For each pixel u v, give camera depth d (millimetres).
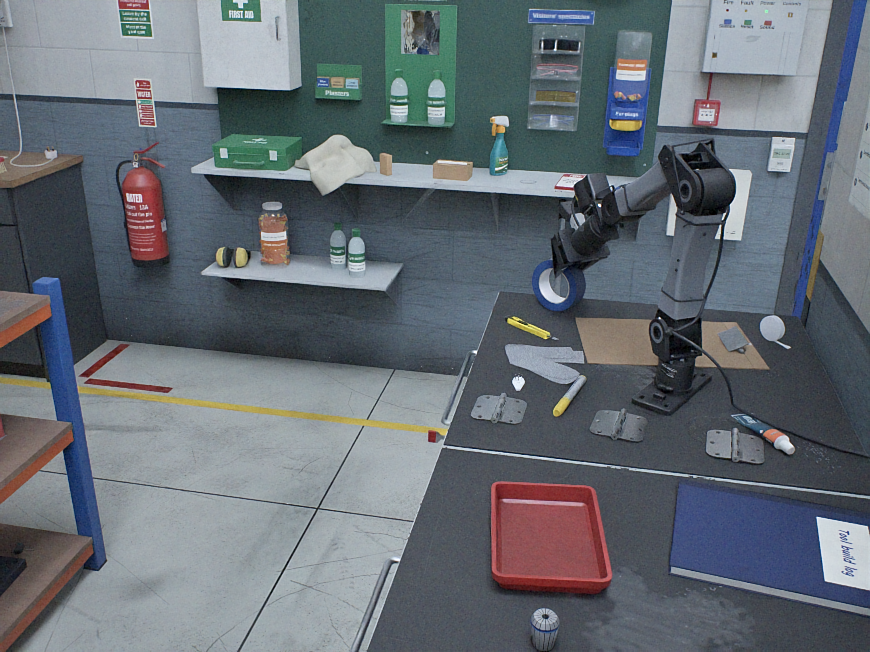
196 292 3947
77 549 2485
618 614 1030
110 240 3932
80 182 3804
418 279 3697
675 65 3155
